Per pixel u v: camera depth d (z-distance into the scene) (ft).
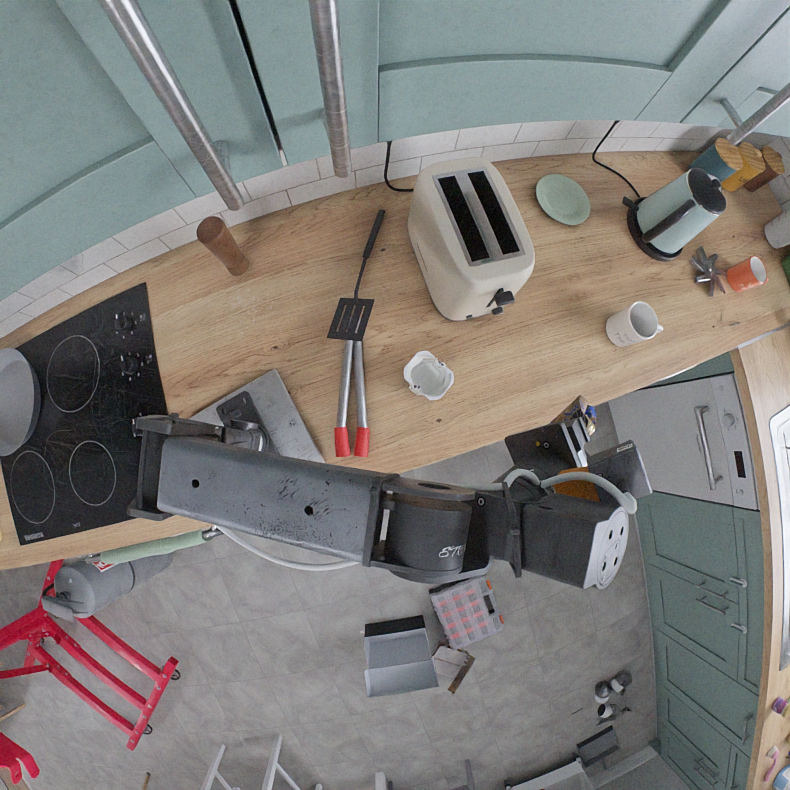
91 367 2.400
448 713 5.038
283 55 0.503
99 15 0.291
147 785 4.384
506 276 1.920
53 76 0.352
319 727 4.951
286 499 0.823
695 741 3.579
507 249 2.063
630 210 2.591
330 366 2.471
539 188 2.591
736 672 2.912
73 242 0.738
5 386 2.344
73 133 0.480
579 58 0.633
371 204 2.582
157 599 5.070
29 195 0.549
